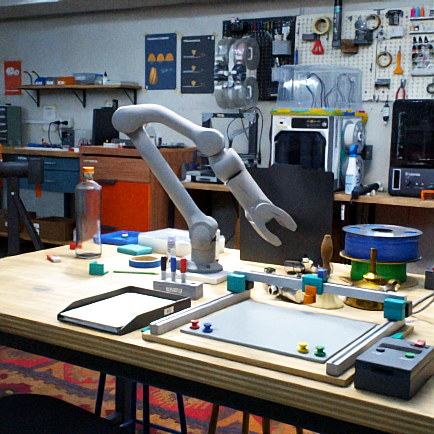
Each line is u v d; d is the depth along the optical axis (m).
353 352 1.150
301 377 1.120
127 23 5.402
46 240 5.343
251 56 4.621
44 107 5.970
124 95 5.491
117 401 2.408
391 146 4.381
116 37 5.474
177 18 5.148
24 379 3.042
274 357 1.176
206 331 1.281
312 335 1.278
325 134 3.999
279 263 1.936
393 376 1.045
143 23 5.319
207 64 5.045
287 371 1.136
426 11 4.160
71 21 5.709
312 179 1.861
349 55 4.445
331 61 4.537
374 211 4.393
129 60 5.429
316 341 1.244
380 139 4.414
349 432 1.115
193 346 1.234
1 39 6.171
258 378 1.132
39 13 5.763
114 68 5.517
